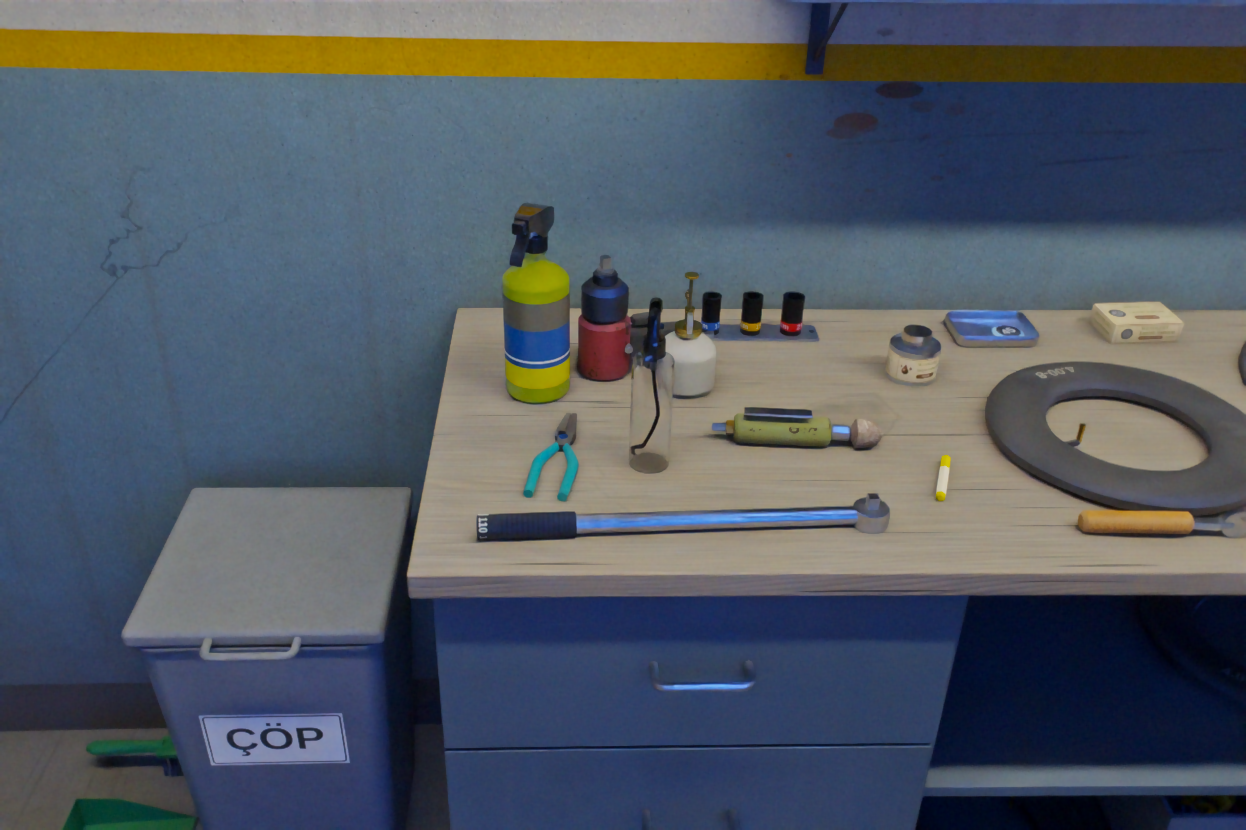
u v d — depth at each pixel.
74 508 1.929
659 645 1.305
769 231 1.712
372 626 1.581
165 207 1.659
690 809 1.453
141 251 1.693
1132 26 1.574
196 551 1.712
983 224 1.719
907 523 1.310
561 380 1.508
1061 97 1.622
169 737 2.100
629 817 1.457
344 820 1.809
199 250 1.695
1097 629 1.767
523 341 1.462
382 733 1.714
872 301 1.779
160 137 1.605
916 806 1.465
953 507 1.339
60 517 1.938
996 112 1.630
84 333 1.760
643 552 1.253
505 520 1.254
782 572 1.231
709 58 1.575
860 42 1.571
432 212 1.677
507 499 1.332
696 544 1.268
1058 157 1.668
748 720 1.373
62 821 2.021
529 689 1.334
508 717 1.356
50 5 1.510
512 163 1.642
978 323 1.741
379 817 1.811
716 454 1.423
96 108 1.582
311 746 1.709
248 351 1.786
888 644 1.317
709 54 1.572
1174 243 1.747
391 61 1.561
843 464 1.410
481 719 1.356
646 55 1.569
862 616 1.293
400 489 1.859
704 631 1.296
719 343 1.674
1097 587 1.256
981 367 1.629
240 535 1.747
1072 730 1.590
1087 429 1.493
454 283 1.738
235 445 1.876
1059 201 1.704
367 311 1.757
